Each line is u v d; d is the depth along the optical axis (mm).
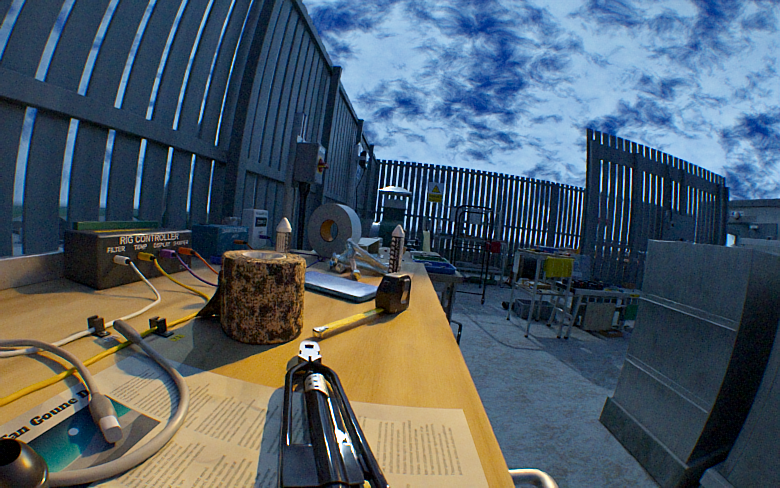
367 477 108
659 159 2932
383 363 249
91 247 278
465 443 148
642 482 743
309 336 289
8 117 219
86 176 453
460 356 276
